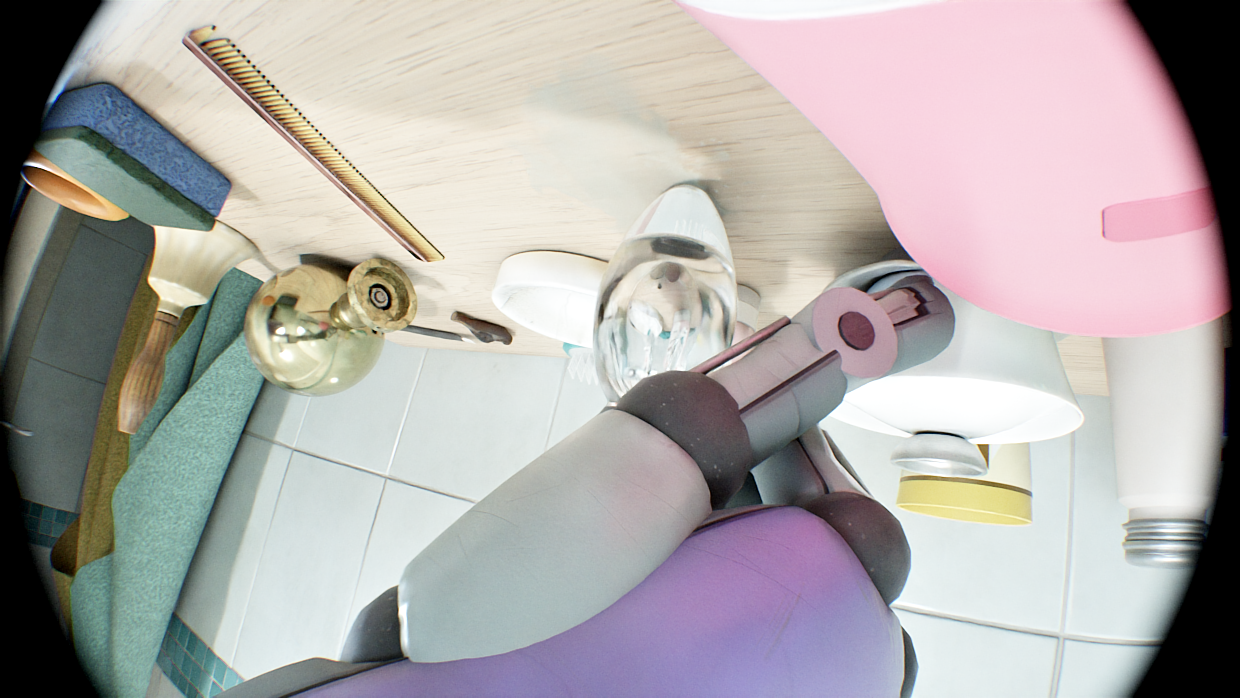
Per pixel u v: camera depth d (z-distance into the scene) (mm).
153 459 655
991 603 307
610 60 157
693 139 183
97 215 335
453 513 527
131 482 644
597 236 266
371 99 197
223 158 266
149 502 648
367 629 59
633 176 212
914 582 332
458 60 169
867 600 62
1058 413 194
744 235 235
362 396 655
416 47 167
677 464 68
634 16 140
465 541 61
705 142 183
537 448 506
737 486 77
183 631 687
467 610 55
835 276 251
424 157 230
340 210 302
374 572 550
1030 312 78
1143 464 184
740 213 220
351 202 288
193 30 171
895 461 203
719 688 51
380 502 582
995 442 228
